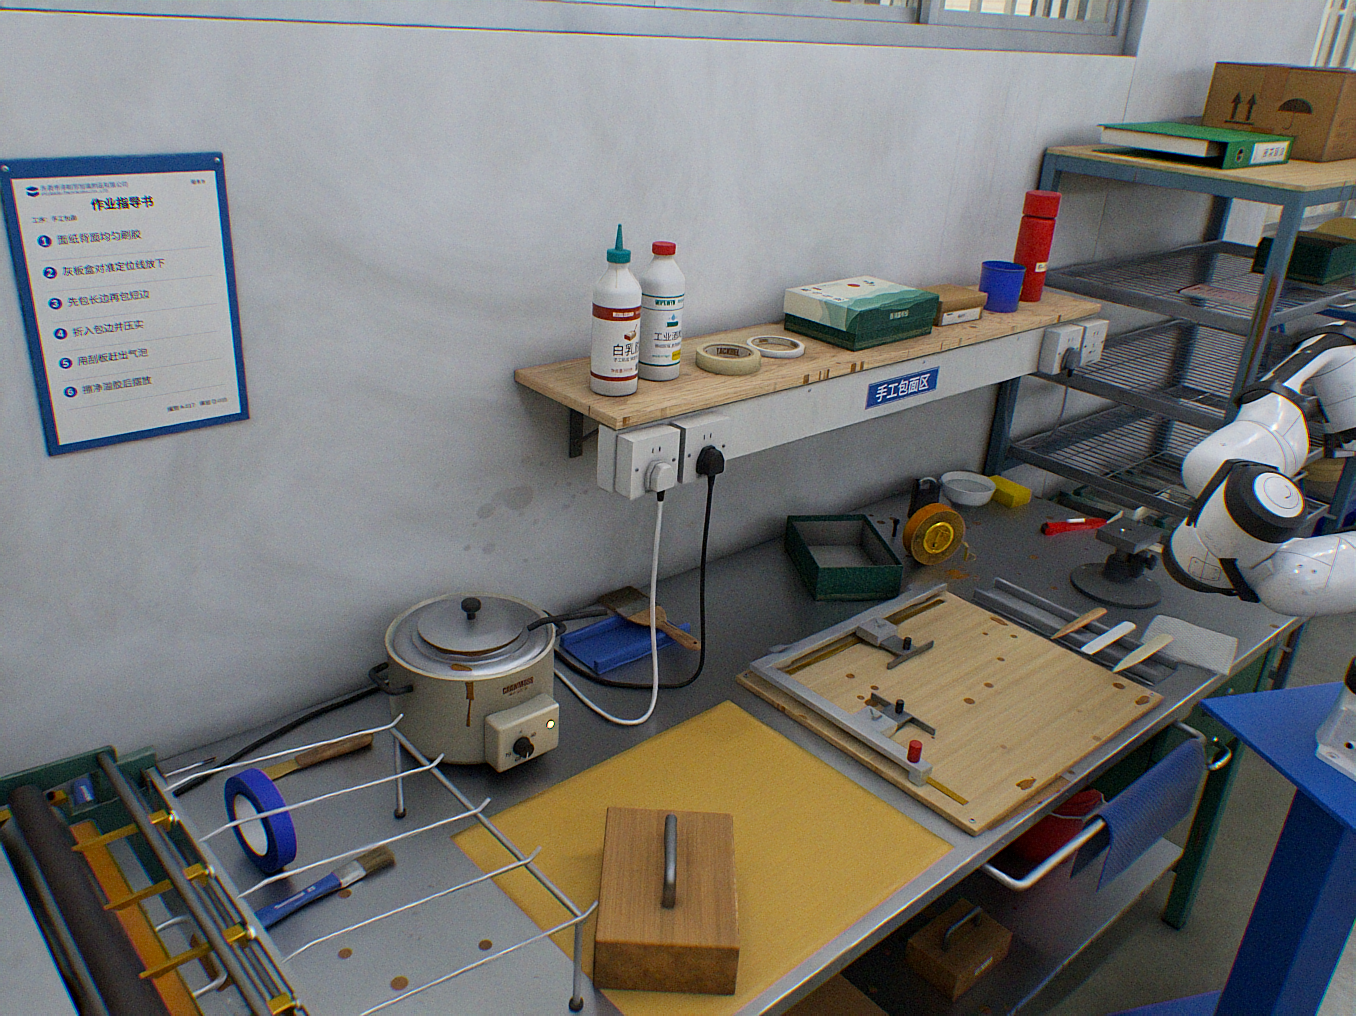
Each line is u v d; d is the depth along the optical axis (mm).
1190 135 2237
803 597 2024
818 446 2240
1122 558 2095
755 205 1885
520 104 1518
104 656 1399
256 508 1467
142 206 1241
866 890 1355
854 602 2019
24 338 1213
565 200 1623
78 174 1188
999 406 2633
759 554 2173
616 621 1874
